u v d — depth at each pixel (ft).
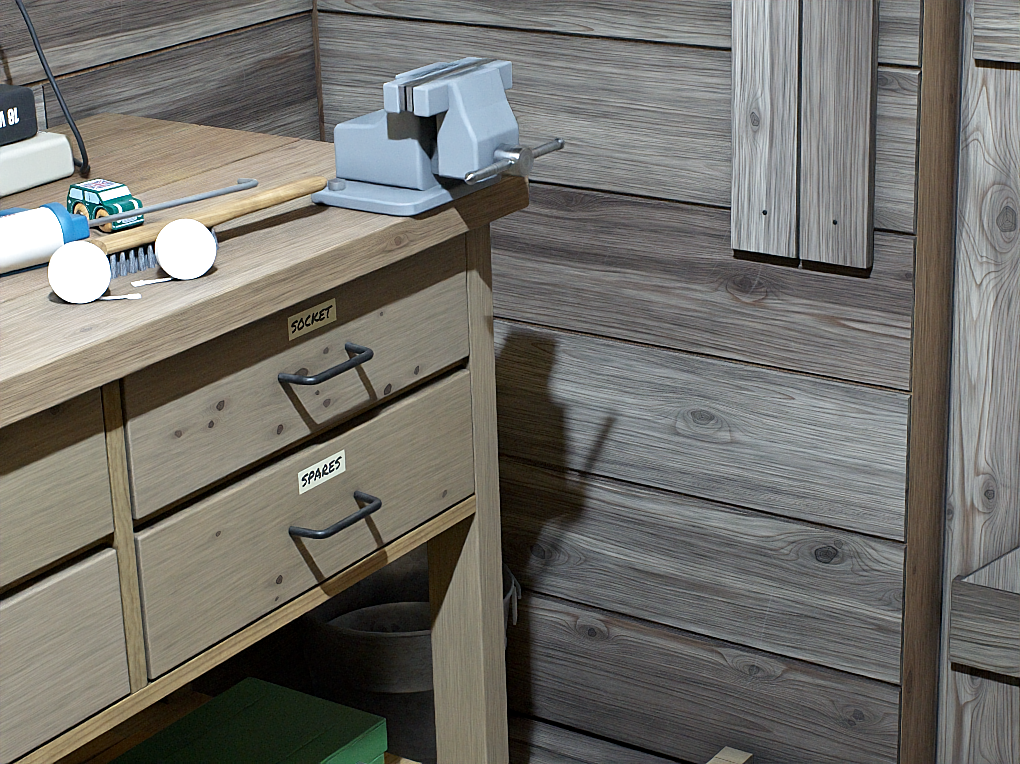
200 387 6.384
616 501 9.362
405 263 7.119
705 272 8.769
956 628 8.900
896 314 8.343
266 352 6.608
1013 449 8.592
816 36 8.109
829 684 9.016
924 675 9.016
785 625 9.057
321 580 7.026
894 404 8.457
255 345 6.560
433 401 7.380
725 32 8.390
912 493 8.587
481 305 7.536
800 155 8.330
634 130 8.751
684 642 9.373
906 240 8.228
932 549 8.859
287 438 6.760
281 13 9.309
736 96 8.372
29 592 5.949
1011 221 8.315
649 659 9.510
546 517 9.604
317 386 6.842
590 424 9.312
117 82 8.583
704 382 8.921
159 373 6.228
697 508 9.134
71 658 6.121
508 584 9.338
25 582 6.008
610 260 9.010
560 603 9.700
